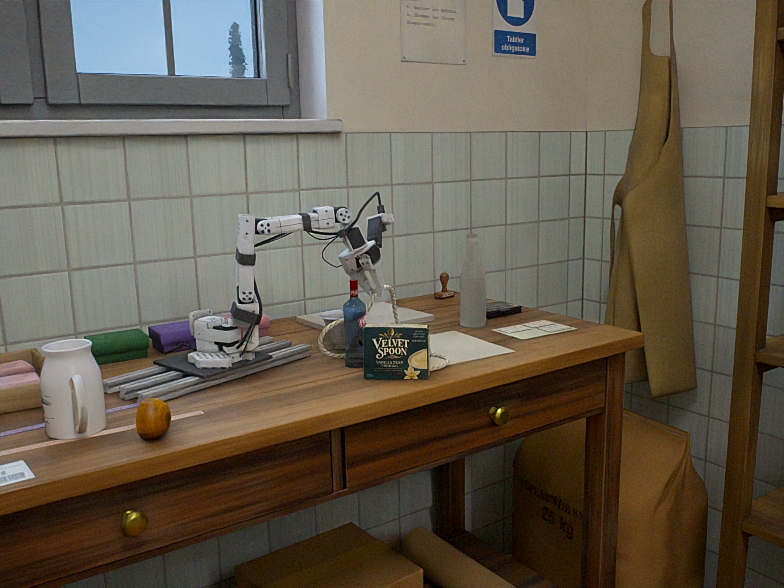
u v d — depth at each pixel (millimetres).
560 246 2238
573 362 1386
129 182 1490
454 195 1975
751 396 1438
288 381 1240
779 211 1396
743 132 1823
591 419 1543
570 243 2262
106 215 1474
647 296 1947
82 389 962
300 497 1118
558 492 1875
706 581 2083
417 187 1902
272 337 1453
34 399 1129
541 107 2108
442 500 2031
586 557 1606
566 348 1400
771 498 1581
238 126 1578
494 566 1857
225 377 1241
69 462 928
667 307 1950
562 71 2134
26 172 1379
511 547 2105
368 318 1635
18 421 1077
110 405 1139
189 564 1693
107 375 1296
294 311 1751
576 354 1388
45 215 1409
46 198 1406
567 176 2211
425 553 1784
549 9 2070
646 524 1705
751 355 1424
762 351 1416
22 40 1430
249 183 1639
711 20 1851
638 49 2040
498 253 2097
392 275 1898
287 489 1103
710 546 2057
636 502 1713
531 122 2094
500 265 2109
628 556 1724
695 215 1965
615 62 2109
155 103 1597
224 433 1015
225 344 1250
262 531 1791
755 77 1344
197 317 1282
